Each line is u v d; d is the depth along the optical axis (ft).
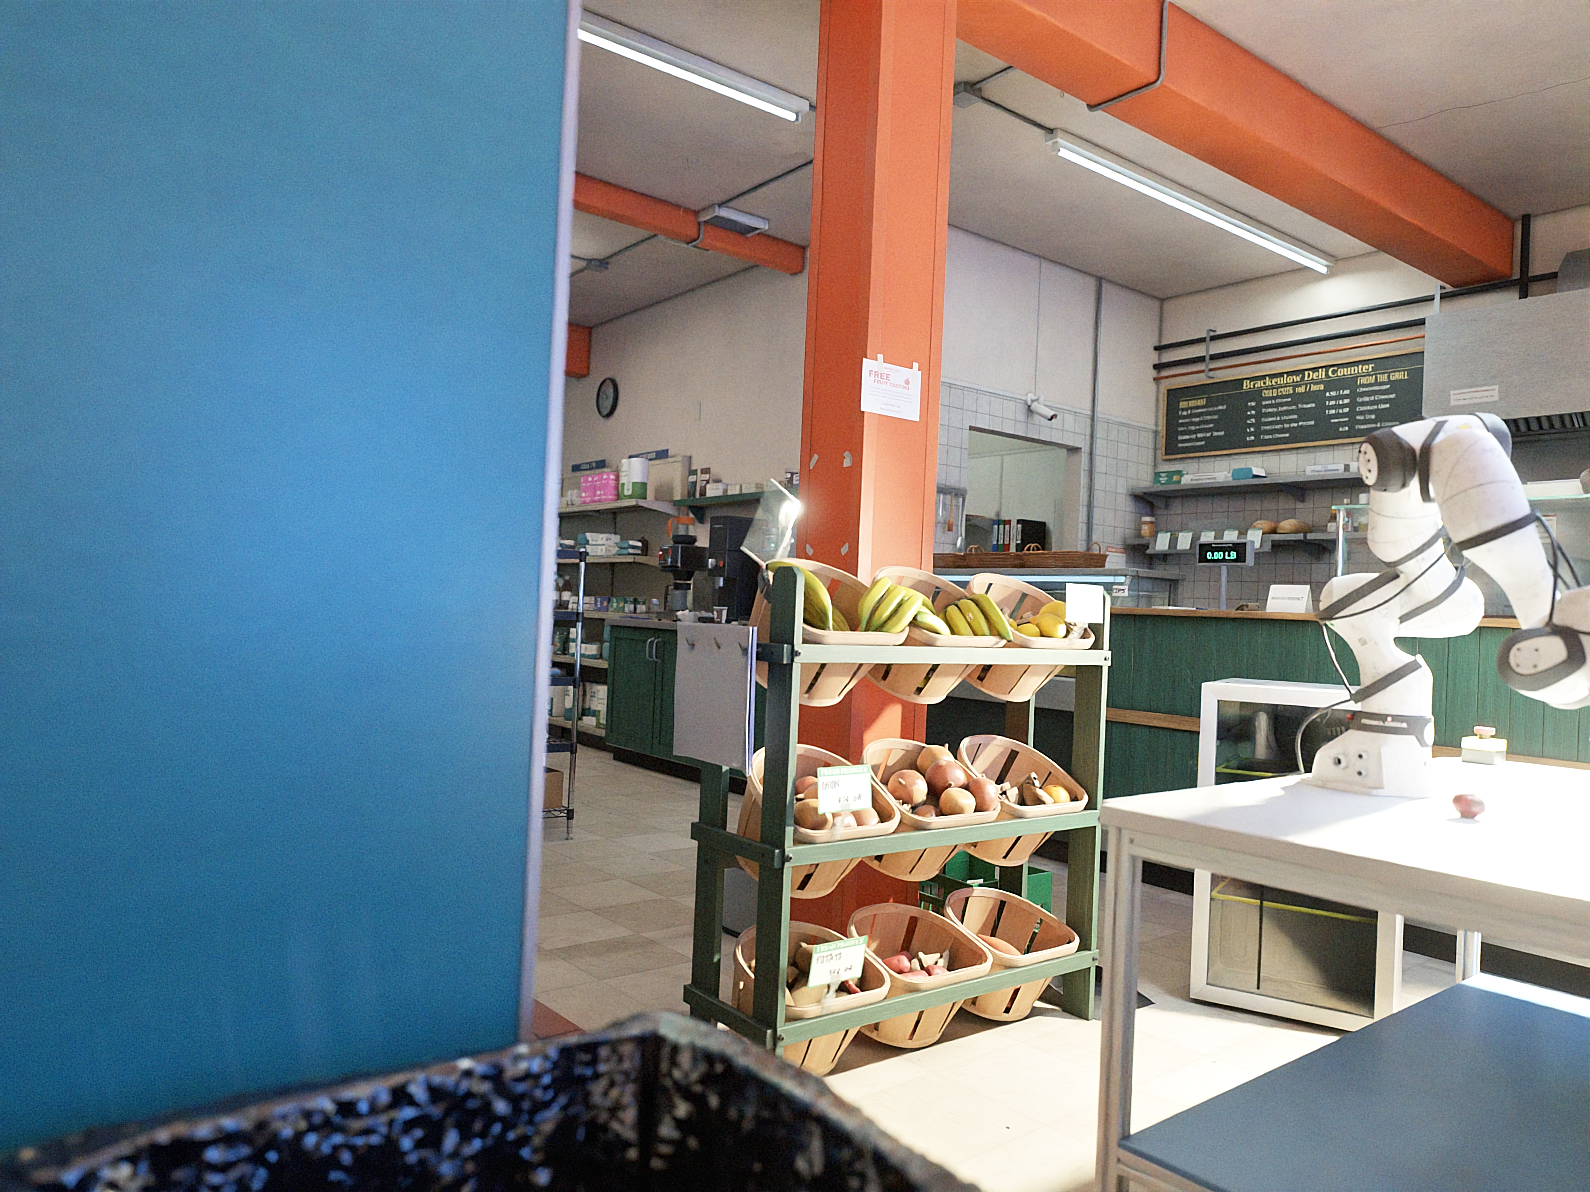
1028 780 9.059
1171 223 19.387
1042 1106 7.518
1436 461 5.484
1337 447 20.763
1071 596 8.756
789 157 17.288
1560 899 4.042
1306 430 21.185
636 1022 3.267
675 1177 3.081
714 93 15.243
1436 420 5.751
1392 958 8.940
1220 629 13.296
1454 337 16.576
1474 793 5.643
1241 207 18.509
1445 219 16.954
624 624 22.372
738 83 14.613
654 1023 3.269
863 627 7.764
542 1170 3.007
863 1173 2.590
